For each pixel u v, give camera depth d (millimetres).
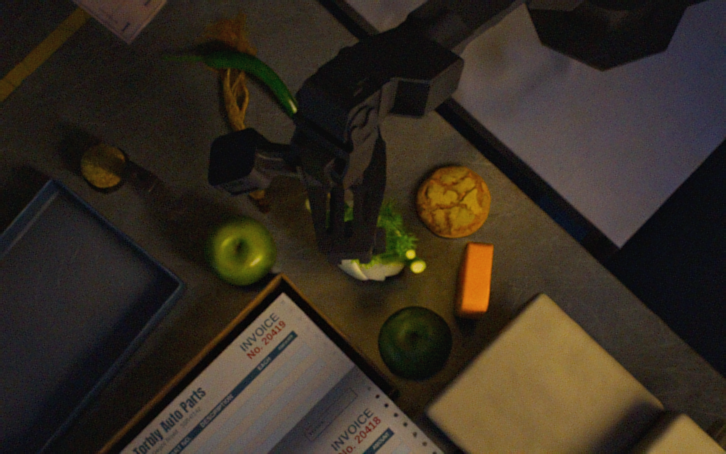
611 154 1244
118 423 1050
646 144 1244
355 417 946
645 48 1257
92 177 1068
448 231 1061
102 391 1057
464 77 1270
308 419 976
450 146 1089
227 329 1016
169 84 1116
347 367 1014
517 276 1060
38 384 1057
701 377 1033
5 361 1063
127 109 1113
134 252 1079
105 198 1095
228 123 1105
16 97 1121
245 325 1059
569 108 1257
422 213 1065
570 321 901
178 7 1132
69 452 1047
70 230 1086
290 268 1072
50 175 1103
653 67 1262
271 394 1012
